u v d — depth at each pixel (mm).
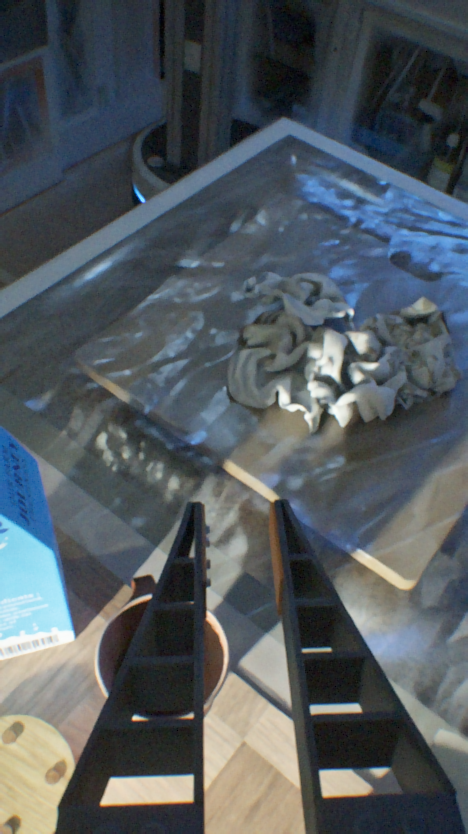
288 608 171
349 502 706
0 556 473
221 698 594
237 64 2522
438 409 791
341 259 941
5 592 511
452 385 789
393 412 784
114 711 152
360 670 163
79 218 2448
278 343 816
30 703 580
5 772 538
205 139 2069
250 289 835
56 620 572
